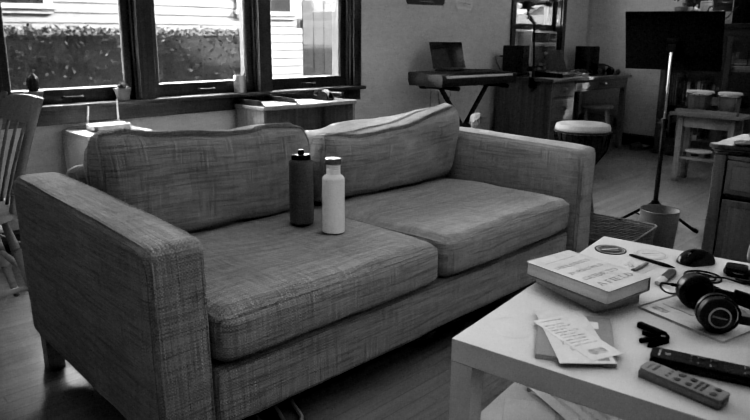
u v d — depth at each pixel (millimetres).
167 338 1350
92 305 1547
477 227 2143
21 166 2188
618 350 1212
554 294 1514
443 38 5166
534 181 2714
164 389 1366
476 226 2147
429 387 1956
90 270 1514
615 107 6752
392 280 1823
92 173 1834
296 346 1639
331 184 2005
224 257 1803
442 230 2089
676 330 1322
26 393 1887
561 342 1247
